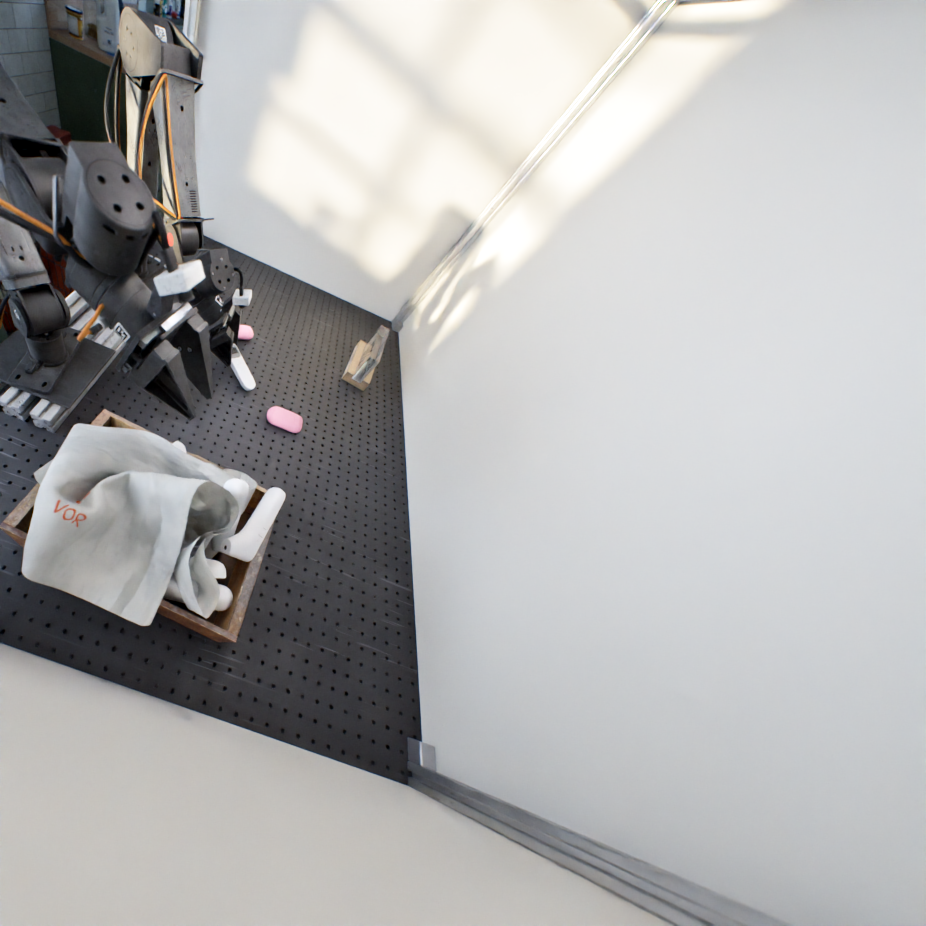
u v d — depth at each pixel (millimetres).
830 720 223
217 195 1018
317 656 511
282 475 677
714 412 333
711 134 437
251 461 673
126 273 297
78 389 592
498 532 503
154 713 319
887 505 233
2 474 522
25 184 280
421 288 1043
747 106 410
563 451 459
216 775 198
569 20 623
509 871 219
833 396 271
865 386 259
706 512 312
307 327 1000
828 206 314
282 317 990
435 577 583
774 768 234
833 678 227
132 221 248
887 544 227
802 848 215
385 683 518
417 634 572
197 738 278
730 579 284
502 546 488
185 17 737
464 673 468
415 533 674
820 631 238
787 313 312
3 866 76
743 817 238
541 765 352
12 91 298
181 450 478
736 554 286
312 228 1015
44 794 111
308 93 793
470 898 152
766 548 273
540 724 367
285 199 976
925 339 243
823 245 308
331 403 842
